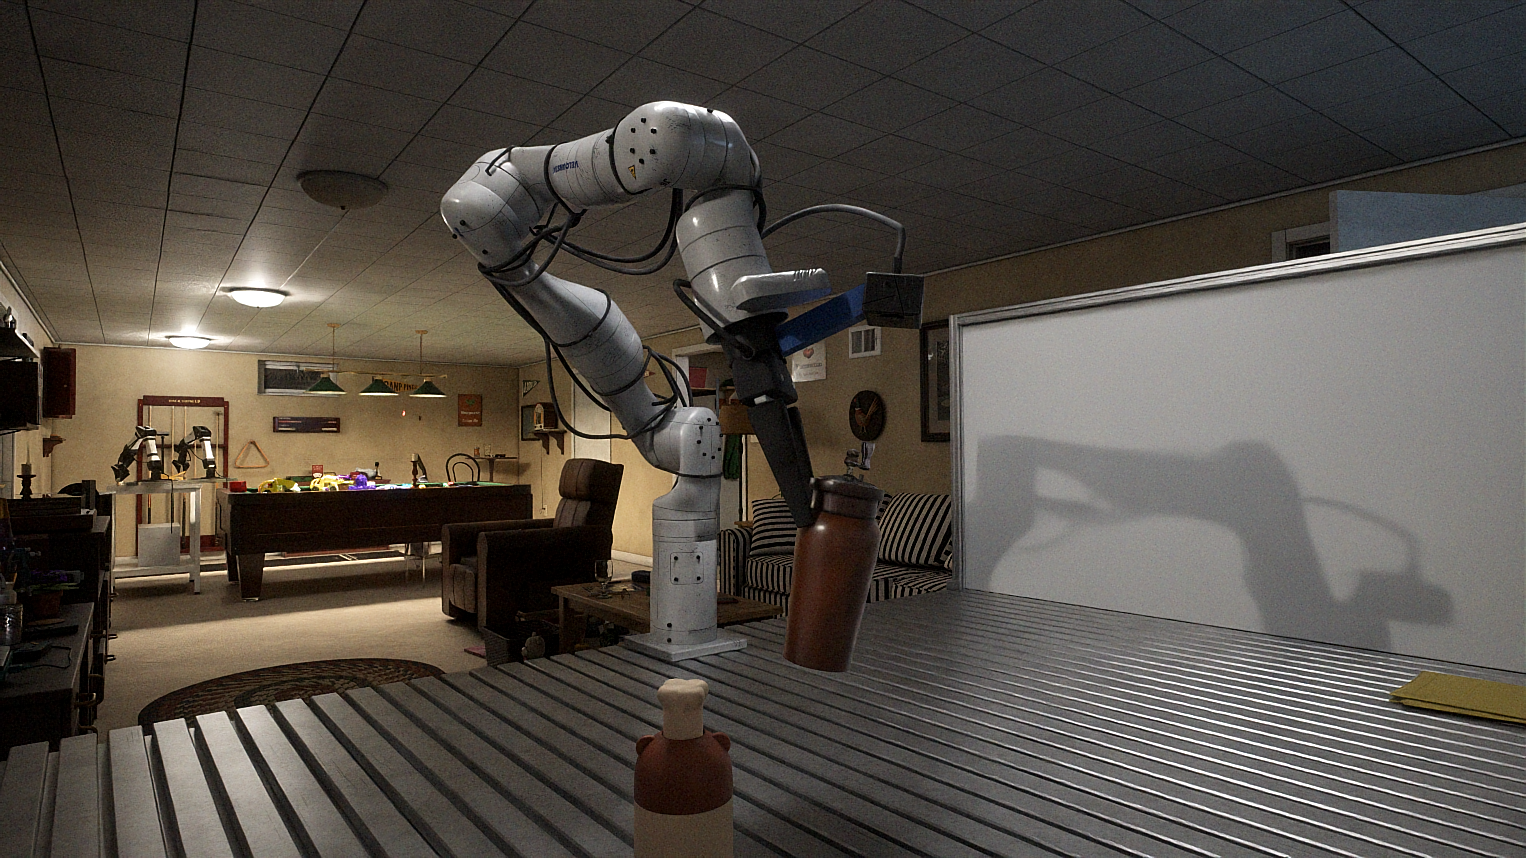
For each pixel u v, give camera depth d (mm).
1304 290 1227
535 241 918
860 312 686
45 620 2750
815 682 1018
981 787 699
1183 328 1362
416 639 4973
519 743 813
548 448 10002
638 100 2639
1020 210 3893
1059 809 656
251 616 5714
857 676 1044
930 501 4728
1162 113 2773
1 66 2377
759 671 1071
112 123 2791
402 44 2265
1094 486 1480
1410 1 2086
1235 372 1299
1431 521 1108
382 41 2248
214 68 2399
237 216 3897
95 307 6271
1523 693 931
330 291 5722
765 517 5236
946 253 4739
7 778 735
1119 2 2078
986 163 3251
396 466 9907
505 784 713
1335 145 3081
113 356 8354
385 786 724
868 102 2668
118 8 2071
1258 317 1275
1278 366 1252
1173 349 1374
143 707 3676
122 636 5115
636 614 3402
